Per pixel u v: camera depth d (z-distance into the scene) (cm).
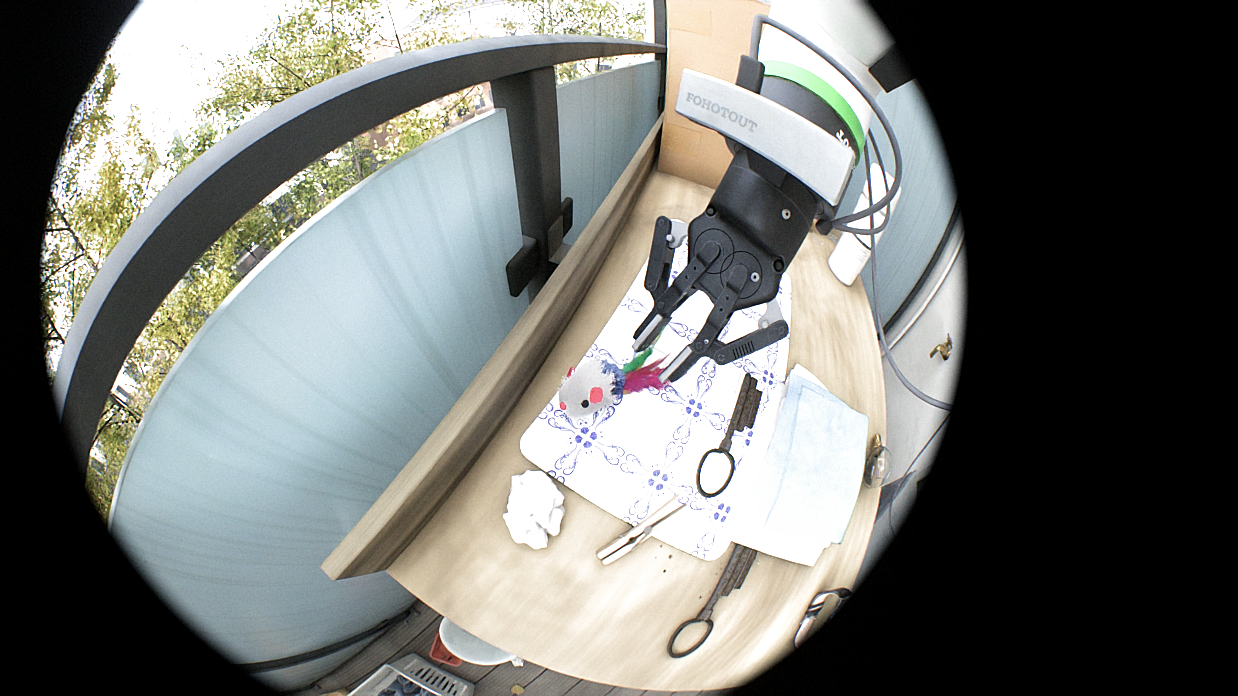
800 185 9.8
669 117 38.1
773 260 13.0
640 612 9.5
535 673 31.2
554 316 22.7
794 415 15.0
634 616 9.4
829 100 5.9
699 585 9.6
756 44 5.8
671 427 19.0
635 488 16.5
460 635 38.0
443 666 34.1
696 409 19.5
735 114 8.1
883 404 10.1
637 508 15.4
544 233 28.0
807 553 6.0
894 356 36.7
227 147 5.4
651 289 20.6
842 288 22.8
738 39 20.9
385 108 9.5
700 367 21.8
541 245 29.3
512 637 9.7
